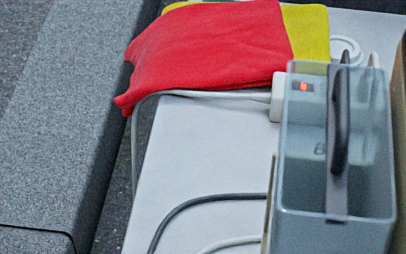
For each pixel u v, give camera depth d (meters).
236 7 1.236
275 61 1.153
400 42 0.726
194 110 1.131
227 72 1.151
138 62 1.221
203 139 1.091
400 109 0.680
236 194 1.013
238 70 1.153
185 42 1.181
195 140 1.089
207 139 1.091
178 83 1.138
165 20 1.235
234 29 1.199
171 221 0.988
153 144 1.081
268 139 1.095
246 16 1.215
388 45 1.253
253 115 1.128
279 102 1.099
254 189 1.030
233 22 1.207
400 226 0.622
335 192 0.630
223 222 0.989
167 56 1.167
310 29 1.223
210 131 1.102
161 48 1.183
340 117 0.640
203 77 1.146
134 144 1.213
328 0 1.388
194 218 0.992
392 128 0.712
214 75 1.148
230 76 1.147
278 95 1.101
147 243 0.962
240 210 1.004
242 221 0.992
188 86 1.139
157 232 0.965
